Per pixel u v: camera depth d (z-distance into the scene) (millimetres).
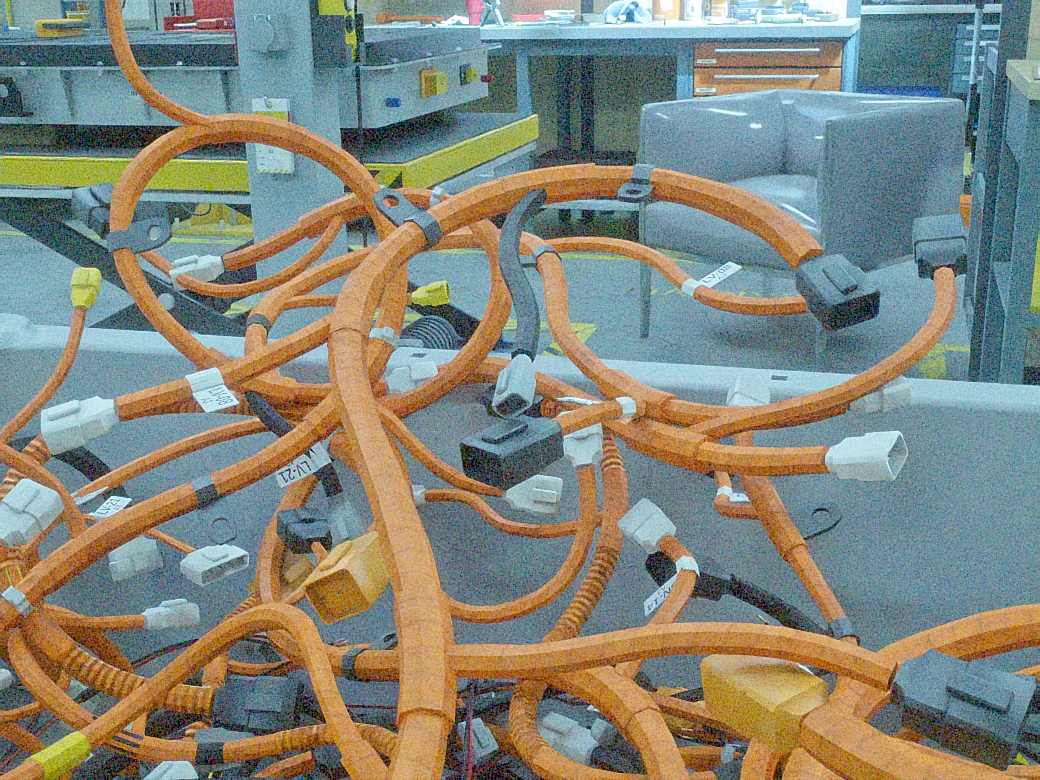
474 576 875
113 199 692
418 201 750
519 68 5235
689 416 639
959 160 3836
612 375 686
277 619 529
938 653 420
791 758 490
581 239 852
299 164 2587
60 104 3052
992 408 747
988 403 749
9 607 616
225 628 564
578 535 618
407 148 2975
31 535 566
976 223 3633
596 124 5940
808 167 4047
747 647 435
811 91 4150
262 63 2543
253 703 616
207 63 2924
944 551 780
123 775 755
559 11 5330
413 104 3050
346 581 553
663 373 815
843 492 786
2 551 556
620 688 523
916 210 3732
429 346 3491
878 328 4116
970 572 779
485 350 702
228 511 652
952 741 405
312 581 549
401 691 429
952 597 787
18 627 632
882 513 783
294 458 672
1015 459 752
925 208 3764
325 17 2488
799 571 600
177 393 551
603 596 853
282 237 769
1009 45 2807
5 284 4974
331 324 594
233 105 2927
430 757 408
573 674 546
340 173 726
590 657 434
